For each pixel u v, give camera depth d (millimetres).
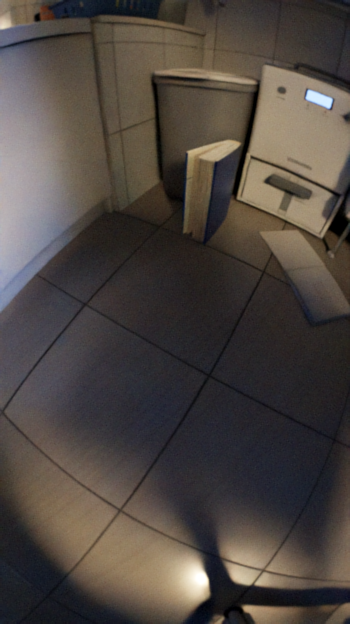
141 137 553
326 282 550
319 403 417
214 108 401
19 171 341
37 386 431
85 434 392
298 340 485
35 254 497
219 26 333
